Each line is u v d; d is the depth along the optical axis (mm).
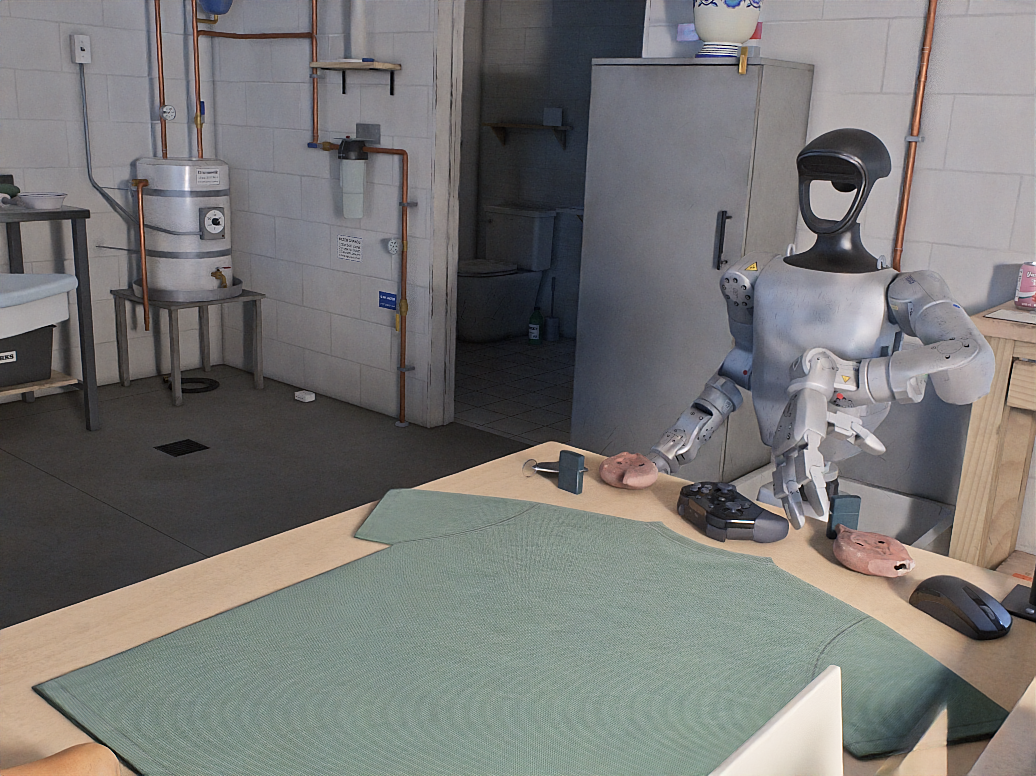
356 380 4642
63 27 4377
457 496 1360
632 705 893
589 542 1232
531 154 6224
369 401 4608
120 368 4814
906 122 2878
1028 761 712
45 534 3168
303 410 4562
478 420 4519
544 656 968
